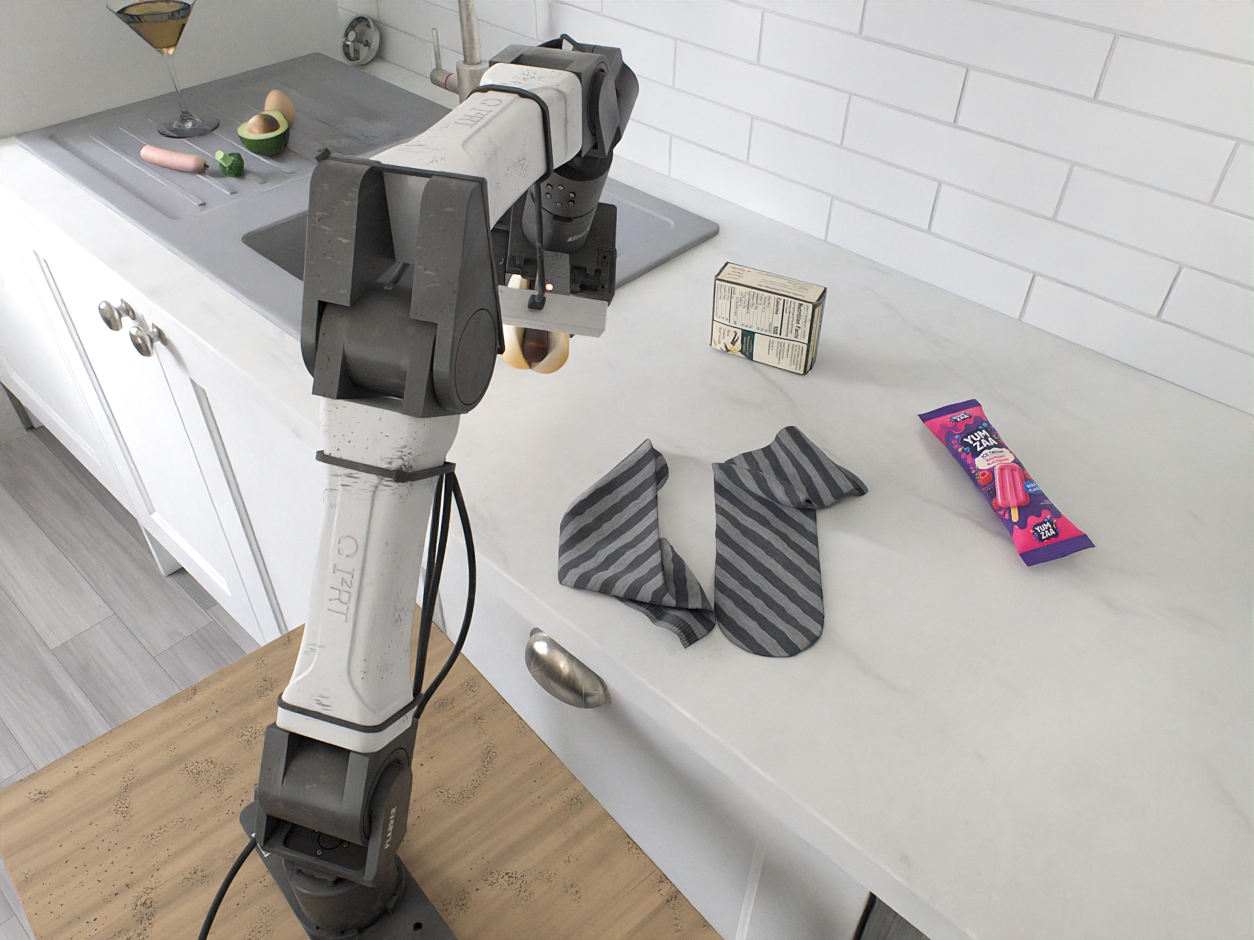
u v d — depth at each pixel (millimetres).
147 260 1148
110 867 655
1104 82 898
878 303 1100
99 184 1274
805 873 721
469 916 633
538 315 768
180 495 1572
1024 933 577
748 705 694
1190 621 758
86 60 1433
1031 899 592
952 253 1091
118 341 1370
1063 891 596
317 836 591
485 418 934
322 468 1019
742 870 813
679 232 1200
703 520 834
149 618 1903
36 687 1779
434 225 488
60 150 1350
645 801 882
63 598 1938
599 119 668
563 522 819
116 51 1457
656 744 789
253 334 1035
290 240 1231
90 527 2087
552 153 625
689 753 757
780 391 973
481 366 542
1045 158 969
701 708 691
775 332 973
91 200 1259
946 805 638
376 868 563
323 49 1699
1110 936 576
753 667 719
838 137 1120
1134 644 740
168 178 1302
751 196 1251
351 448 525
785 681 710
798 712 690
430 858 662
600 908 638
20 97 1393
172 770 709
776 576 783
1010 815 633
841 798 640
